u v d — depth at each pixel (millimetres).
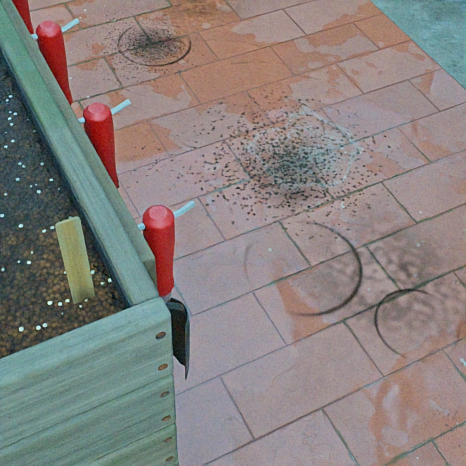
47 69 754
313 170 1750
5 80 747
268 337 1446
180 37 2064
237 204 1669
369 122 1872
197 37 2068
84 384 547
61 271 597
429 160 1793
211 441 1302
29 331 559
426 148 1820
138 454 696
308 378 1392
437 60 2053
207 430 1315
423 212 1680
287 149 1791
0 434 541
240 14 2151
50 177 663
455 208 1694
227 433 1313
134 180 1701
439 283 1552
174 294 1501
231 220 1637
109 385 567
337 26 2137
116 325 527
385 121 1877
